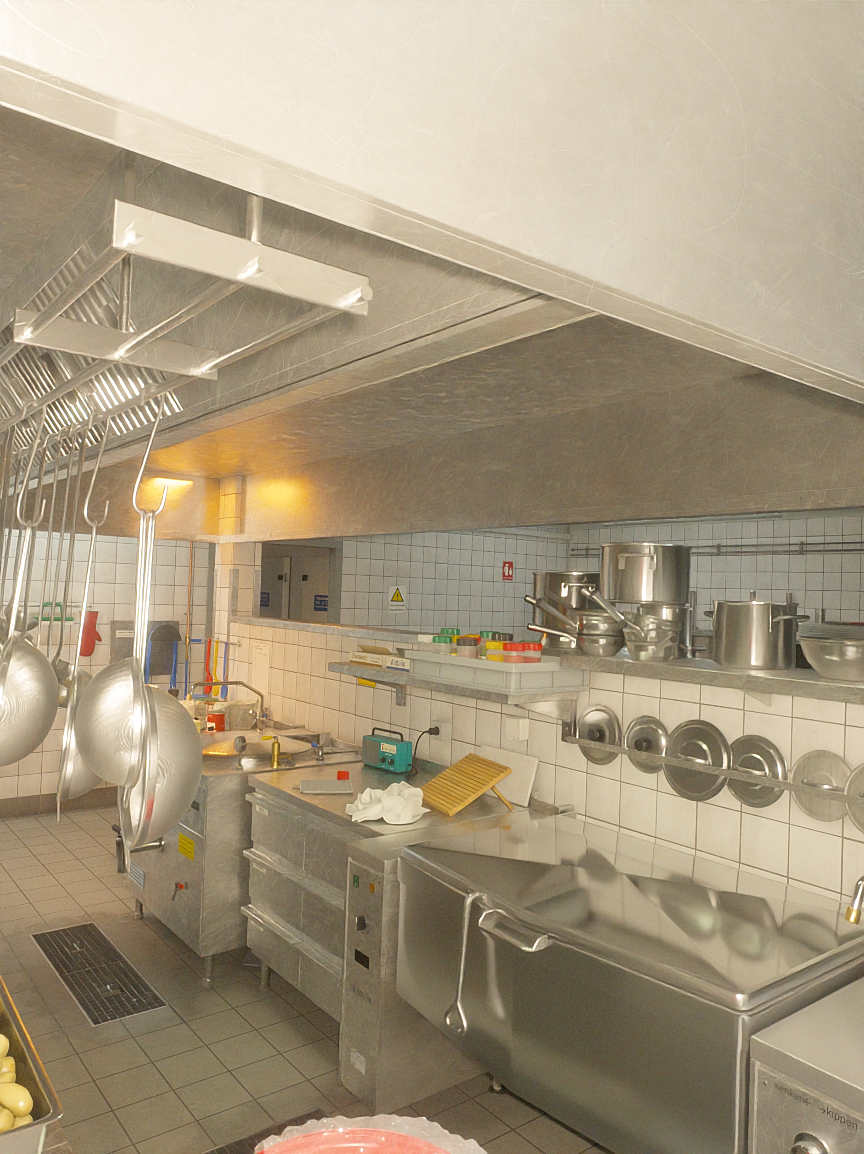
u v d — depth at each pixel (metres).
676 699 2.737
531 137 0.690
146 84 0.497
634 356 2.460
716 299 0.849
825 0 0.978
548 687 2.869
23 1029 1.286
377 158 0.597
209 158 0.551
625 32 0.761
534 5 0.691
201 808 3.535
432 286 1.089
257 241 0.633
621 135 0.758
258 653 5.090
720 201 0.852
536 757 3.221
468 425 3.554
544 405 3.132
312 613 8.588
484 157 0.659
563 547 9.299
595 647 2.810
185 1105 2.742
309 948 3.142
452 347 1.171
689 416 2.786
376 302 1.181
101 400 2.093
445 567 8.280
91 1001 3.410
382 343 1.209
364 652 3.774
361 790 3.345
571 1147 2.602
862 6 1.033
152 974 3.651
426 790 3.224
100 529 5.128
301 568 8.985
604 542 8.937
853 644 2.160
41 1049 3.038
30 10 0.458
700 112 0.831
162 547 6.555
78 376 0.982
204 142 0.532
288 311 1.337
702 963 1.718
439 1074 2.597
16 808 5.929
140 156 1.367
